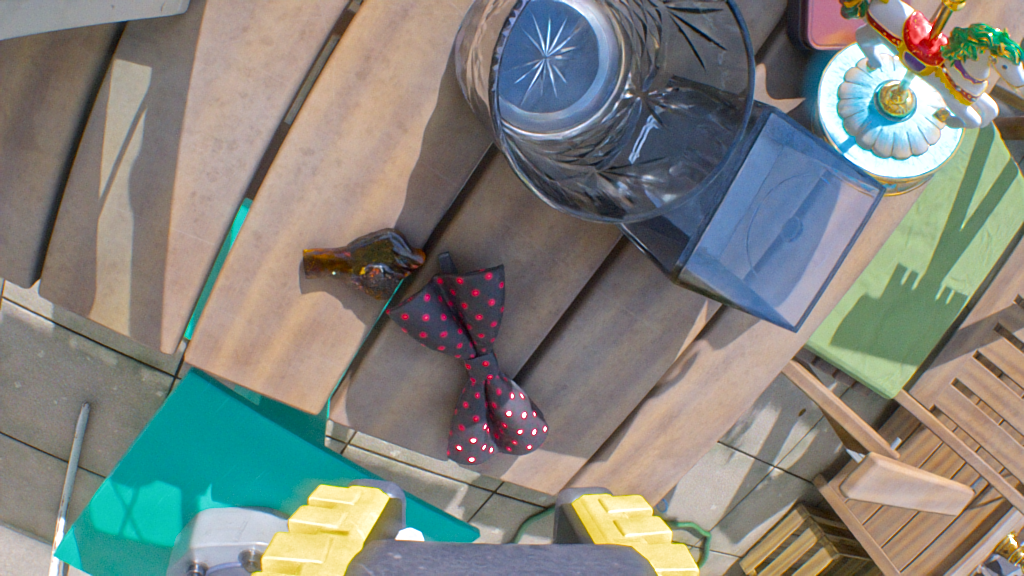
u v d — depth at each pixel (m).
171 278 0.249
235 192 0.237
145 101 0.209
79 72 0.196
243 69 0.213
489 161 0.260
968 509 1.243
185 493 0.476
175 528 0.495
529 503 1.454
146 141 0.217
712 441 0.382
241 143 0.228
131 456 0.444
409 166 0.249
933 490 0.635
